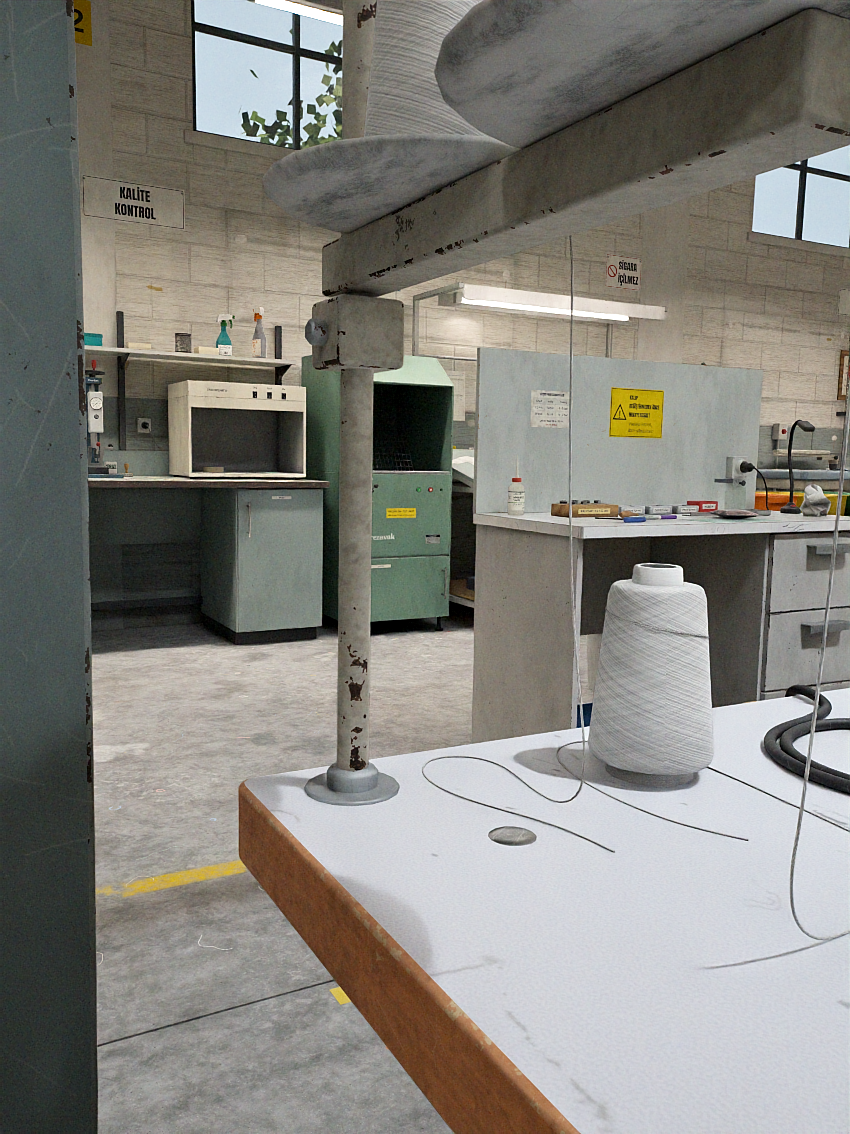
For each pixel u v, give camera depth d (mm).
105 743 3020
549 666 2389
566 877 379
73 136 459
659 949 326
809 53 208
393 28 352
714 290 6629
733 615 2686
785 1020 287
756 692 2624
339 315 425
